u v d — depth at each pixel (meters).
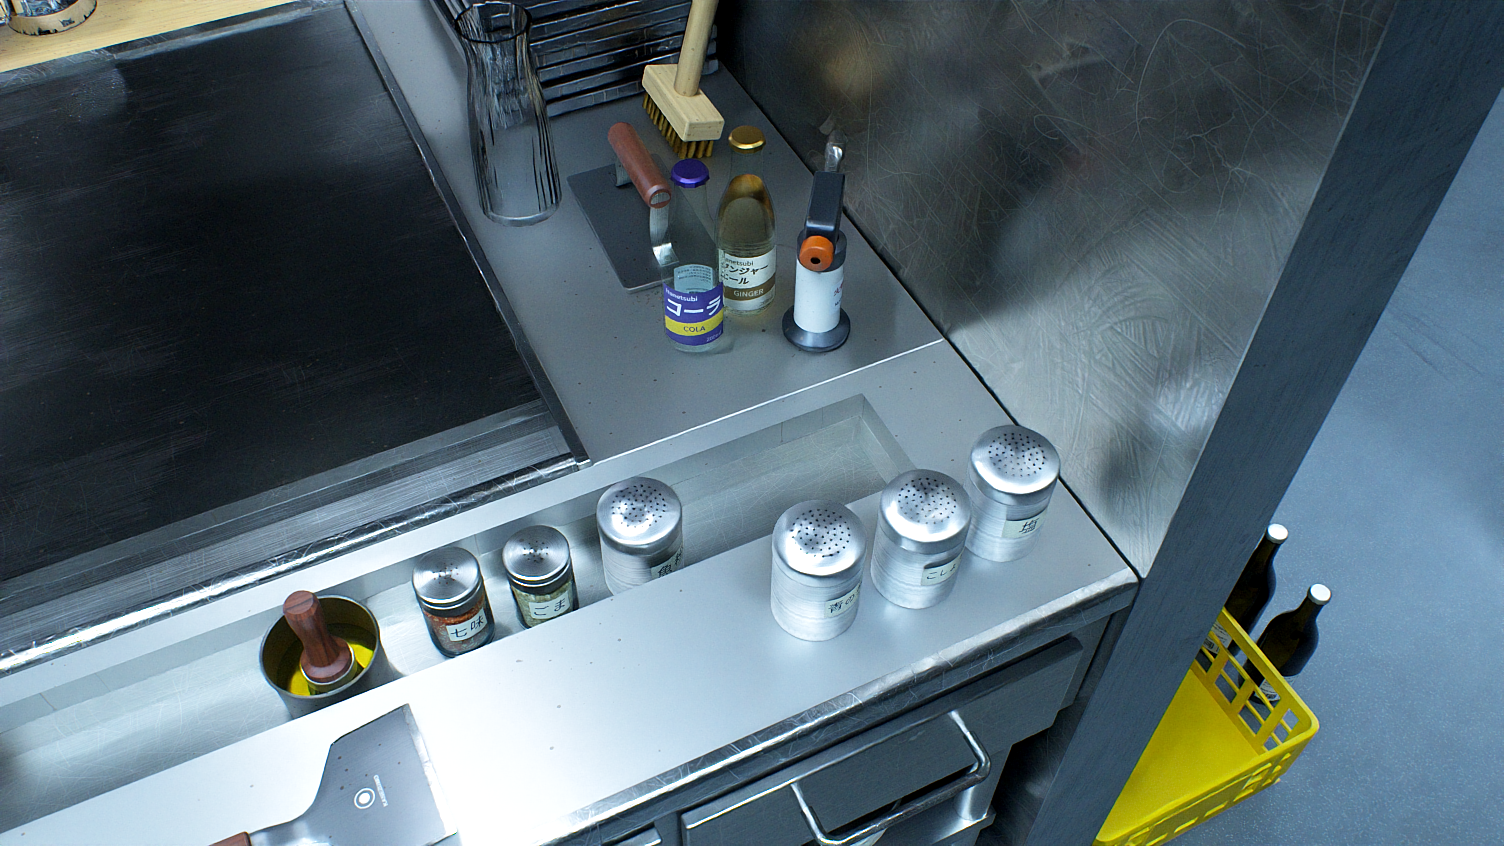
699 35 1.245
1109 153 0.843
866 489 1.118
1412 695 1.882
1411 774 1.800
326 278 1.194
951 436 1.074
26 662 0.918
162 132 1.335
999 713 1.043
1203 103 0.745
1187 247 0.803
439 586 0.948
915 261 1.156
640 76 1.369
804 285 1.092
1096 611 0.982
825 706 0.910
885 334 1.150
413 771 0.859
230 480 1.039
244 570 0.968
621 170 1.244
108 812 0.850
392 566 0.986
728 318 1.160
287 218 1.248
